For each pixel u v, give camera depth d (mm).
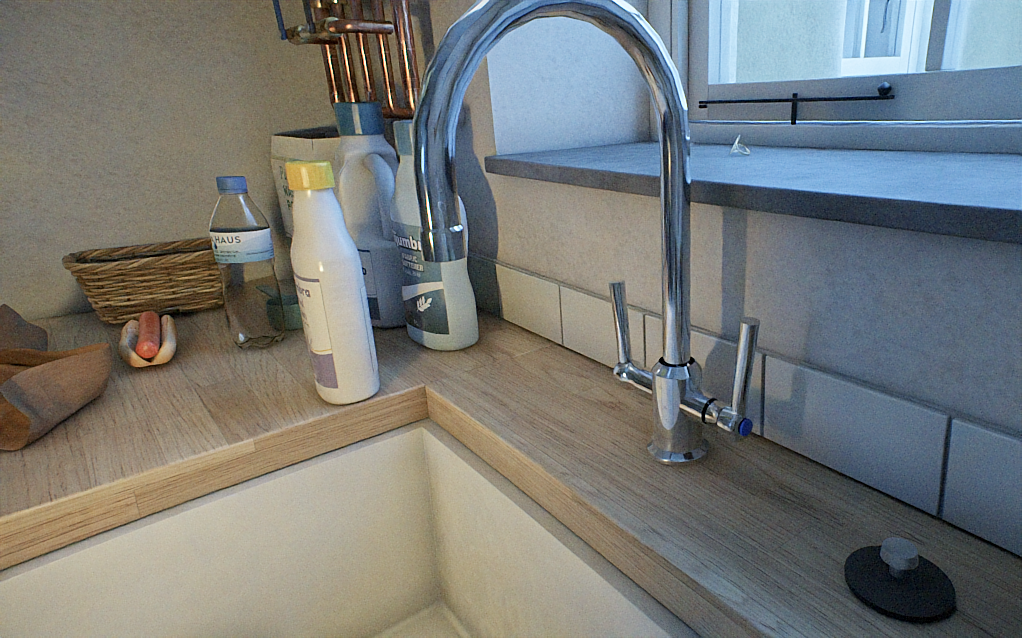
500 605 646
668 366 570
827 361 524
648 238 655
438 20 882
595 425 618
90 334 920
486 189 886
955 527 467
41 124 959
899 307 468
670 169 490
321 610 688
